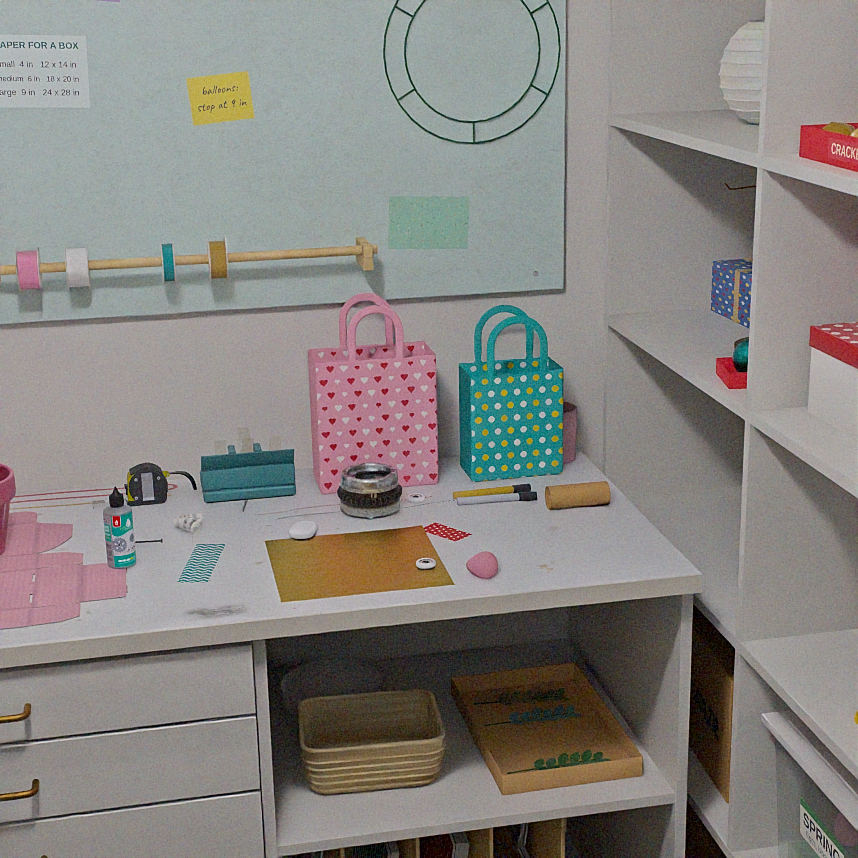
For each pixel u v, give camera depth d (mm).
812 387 1981
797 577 2105
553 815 2218
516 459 2505
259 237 2441
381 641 2699
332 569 2146
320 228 2457
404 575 2119
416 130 2443
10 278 2378
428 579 2103
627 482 2698
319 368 2392
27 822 2020
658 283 2597
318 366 2391
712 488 2737
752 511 2059
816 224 1953
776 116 1898
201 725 2030
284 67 2370
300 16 2353
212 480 2426
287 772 2332
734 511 2623
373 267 2495
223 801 2071
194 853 2085
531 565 2146
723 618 2193
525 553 2191
